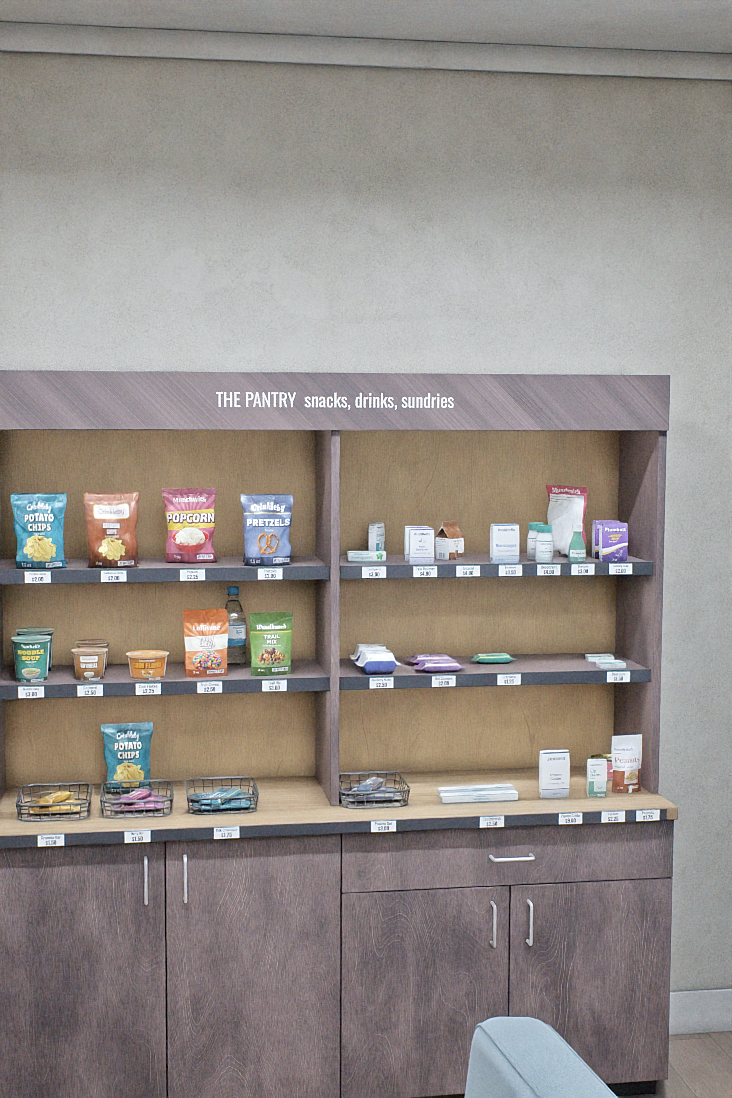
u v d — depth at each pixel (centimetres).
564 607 407.0
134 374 351.0
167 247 382.5
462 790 379.1
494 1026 233.6
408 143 389.8
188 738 394.0
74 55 374.3
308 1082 364.2
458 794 374.2
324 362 391.8
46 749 388.3
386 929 363.6
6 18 366.7
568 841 368.9
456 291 395.6
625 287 402.9
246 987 359.4
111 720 390.2
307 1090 364.4
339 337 391.8
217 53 378.1
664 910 374.8
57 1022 352.8
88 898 351.1
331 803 370.4
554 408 368.1
